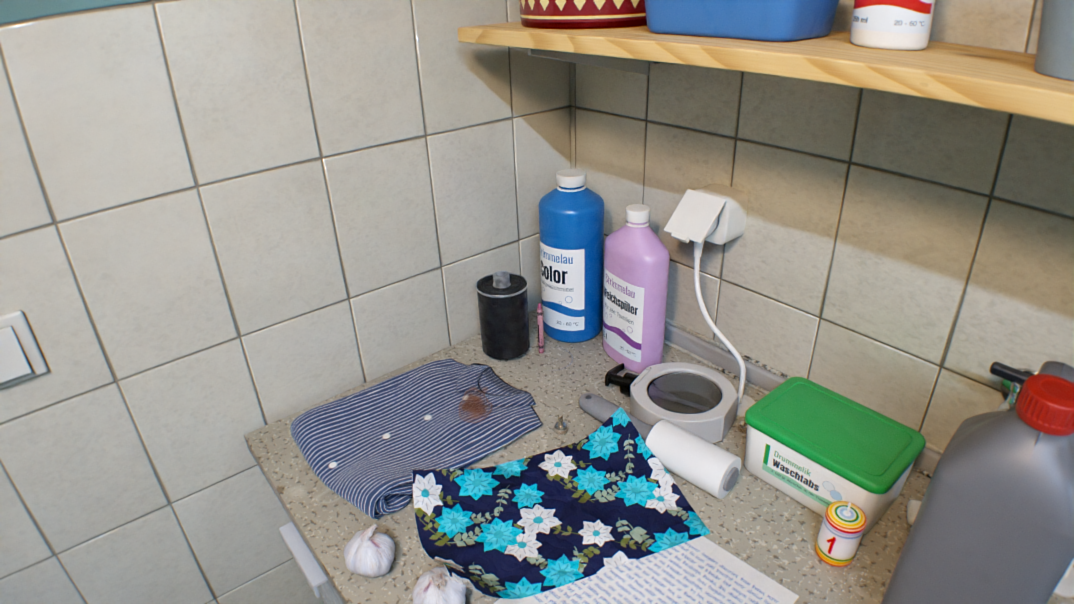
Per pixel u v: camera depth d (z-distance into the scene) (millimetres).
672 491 704
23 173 578
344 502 714
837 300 754
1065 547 364
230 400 811
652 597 590
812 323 793
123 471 746
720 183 835
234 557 894
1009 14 515
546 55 731
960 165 595
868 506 611
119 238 660
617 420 773
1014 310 594
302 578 991
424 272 944
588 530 665
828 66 438
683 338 962
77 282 647
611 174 991
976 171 584
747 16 531
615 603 586
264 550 925
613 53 594
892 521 653
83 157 610
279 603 978
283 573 963
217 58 663
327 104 761
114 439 726
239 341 792
